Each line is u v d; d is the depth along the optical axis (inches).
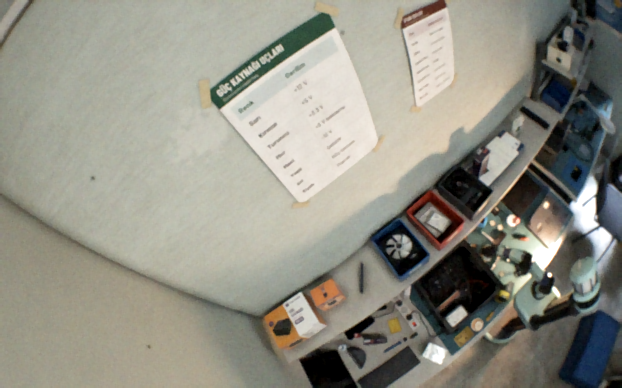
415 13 18.02
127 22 11.84
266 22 15.45
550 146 40.77
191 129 18.77
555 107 32.56
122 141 16.90
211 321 32.12
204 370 24.03
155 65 14.57
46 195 16.12
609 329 20.29
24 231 14.59
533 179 46.78
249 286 36.55
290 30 16.43
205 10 13.43
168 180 20.74
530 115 34.25
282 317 39.23
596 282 12.47
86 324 15.71
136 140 17.37
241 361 30.91
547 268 54.44
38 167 14.49
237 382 26.84
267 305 43.10
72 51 11.20
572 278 15.81
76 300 16.28
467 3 18.42
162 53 14.25
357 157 27.77
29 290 12.43
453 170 37.94
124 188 19.36
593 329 26.00
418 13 18.08
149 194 20.78
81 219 19.10
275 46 16.81
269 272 36.07
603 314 24.93
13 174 13.46
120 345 17.40
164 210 22.48
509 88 32.47
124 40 12.53
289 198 27.92
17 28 7.81
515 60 28.10
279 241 32.19
